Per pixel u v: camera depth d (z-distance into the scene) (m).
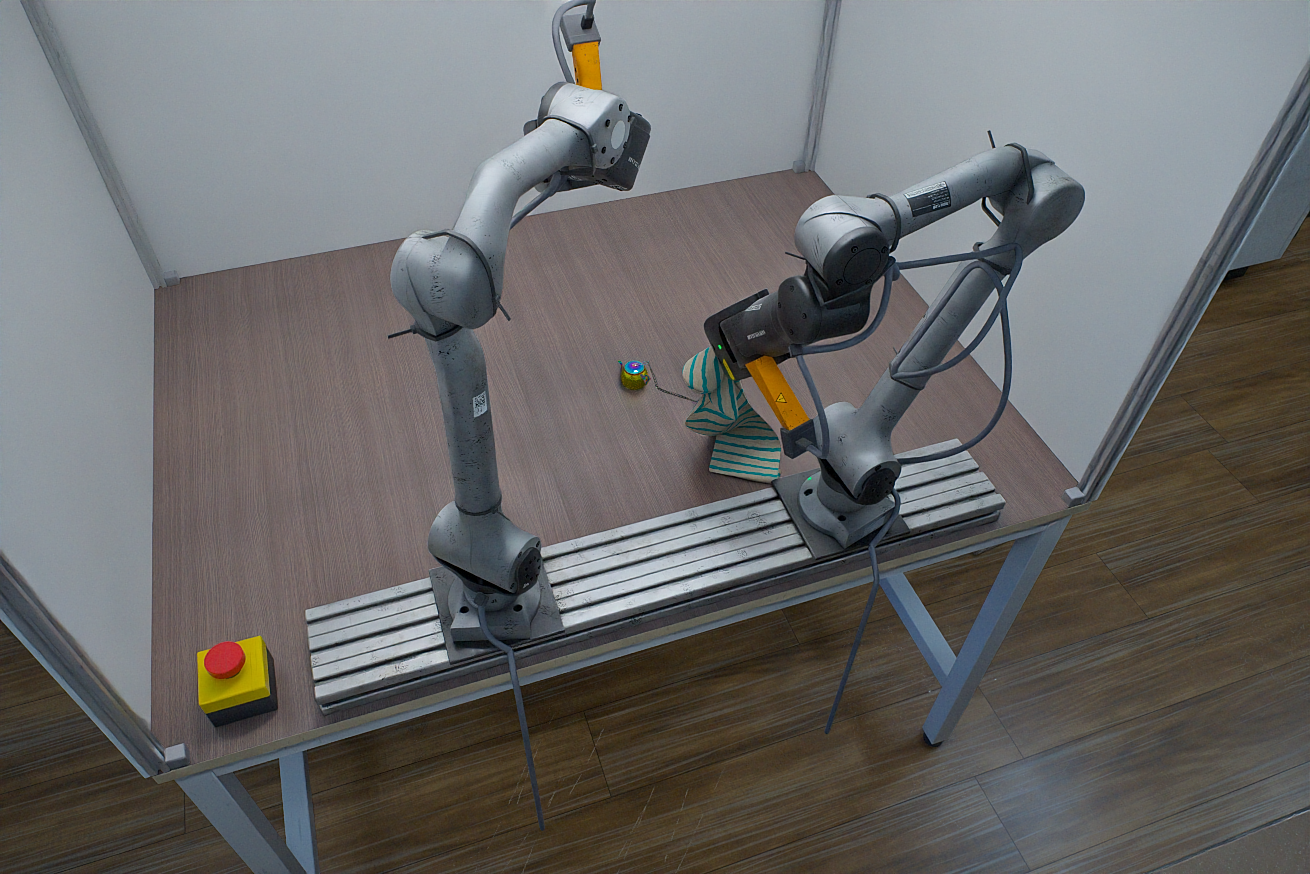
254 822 1.183
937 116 1.422
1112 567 2.143
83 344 1.134
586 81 1.044
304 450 1.325
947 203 0.874
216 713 1.027
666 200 1.760
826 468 1.171
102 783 1.767
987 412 1.400
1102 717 1.895
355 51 1.416
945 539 1.240
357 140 1.514
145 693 1.054
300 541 1.219
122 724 0.927
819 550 1.167
